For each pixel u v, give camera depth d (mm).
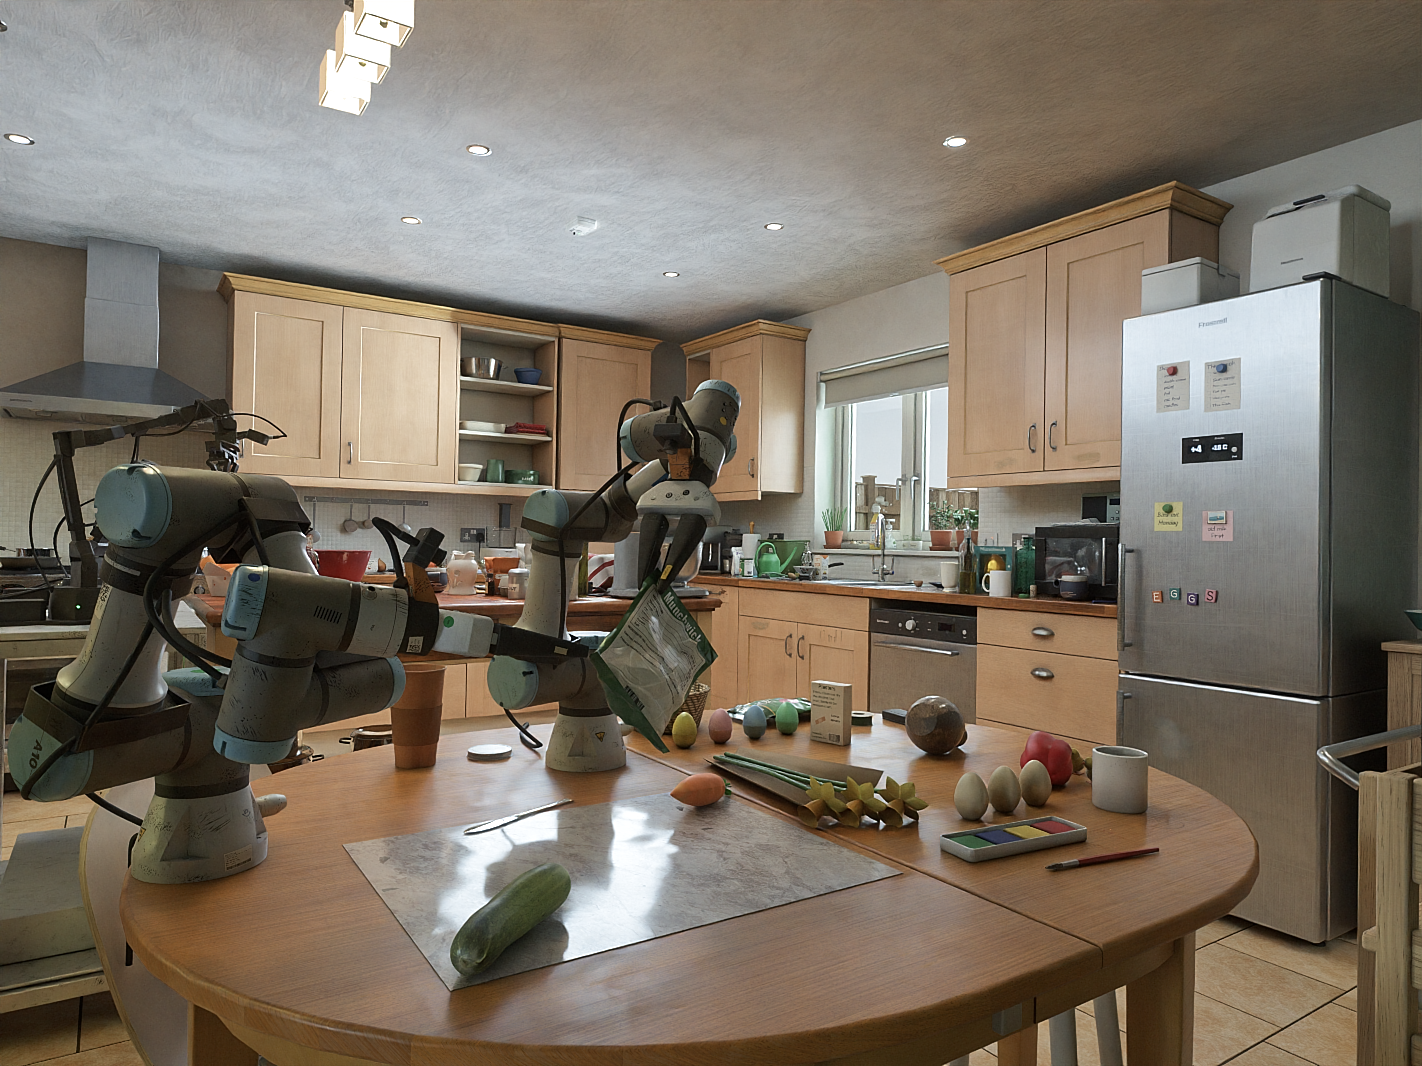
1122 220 3311
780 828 1125
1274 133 2956
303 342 4601
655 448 1189
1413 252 2852
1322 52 2474
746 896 906
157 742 881
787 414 5280
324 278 4788
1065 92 2713
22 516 4232
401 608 798
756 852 1036
